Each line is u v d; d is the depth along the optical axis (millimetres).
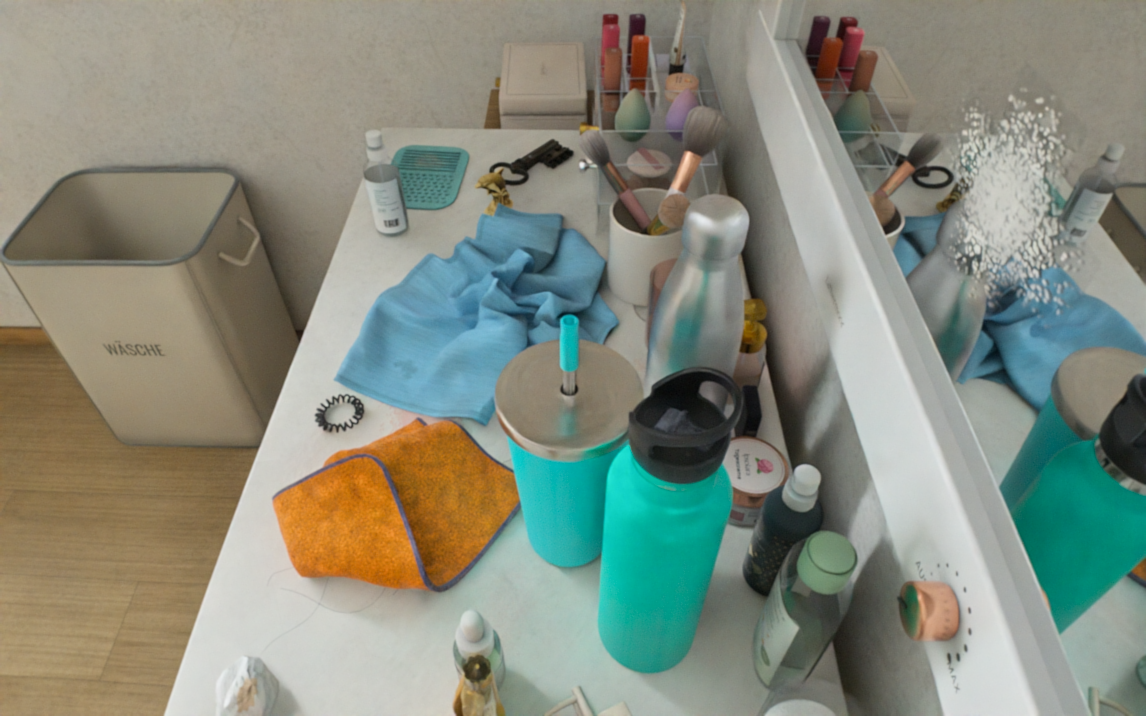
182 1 1243
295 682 541
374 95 1364
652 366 604
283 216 1563
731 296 540
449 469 647
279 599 585
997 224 329
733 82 1067
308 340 785
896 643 503
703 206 506
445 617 575
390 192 859
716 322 546
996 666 301
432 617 575
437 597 586
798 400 730
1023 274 309
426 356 767
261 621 573
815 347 681
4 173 1492
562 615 576
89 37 1287
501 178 915
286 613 577
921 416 377
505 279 802
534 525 568
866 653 554
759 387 740
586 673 546
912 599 341
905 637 489
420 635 565
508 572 601
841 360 488
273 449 686
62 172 1491
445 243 902
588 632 567
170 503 1526
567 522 542
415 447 639
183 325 1356
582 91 1108
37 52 1306
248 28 1278
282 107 1385
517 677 544
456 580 588
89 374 1459
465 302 793
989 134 336
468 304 795
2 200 1541
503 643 561
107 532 1477
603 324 791
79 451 1616
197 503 1527
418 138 1073
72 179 1452
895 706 500
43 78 1342
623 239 768
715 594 589
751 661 552
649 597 459
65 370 1784
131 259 1615
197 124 1412
